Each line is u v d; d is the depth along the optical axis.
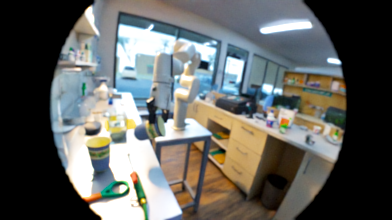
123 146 0.610
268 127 1.222
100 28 2.017
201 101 2.122
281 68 5.366
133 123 0.890
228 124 1.610
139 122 0.931
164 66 0.523
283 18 2.322
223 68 3.658
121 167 0.471
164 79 0.520
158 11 2.436
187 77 0.919
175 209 0.344
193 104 2.366
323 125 1.862
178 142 0.868
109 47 2.184
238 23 3.013
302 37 2.950
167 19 2.569
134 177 0.380
